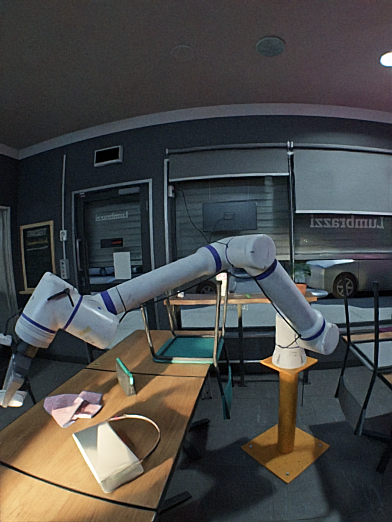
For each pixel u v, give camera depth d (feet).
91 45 3.675
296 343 4.083
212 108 7.252
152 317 8.520
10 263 7.911
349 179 7.577
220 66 5.191
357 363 8.413
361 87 5.822
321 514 3.081
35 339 1.484
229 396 4.645
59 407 2.481
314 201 7.713
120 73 4.898
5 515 1.018
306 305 3.400
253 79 5.821
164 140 7.649
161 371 3.895
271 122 7.468
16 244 8.219
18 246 8.309
